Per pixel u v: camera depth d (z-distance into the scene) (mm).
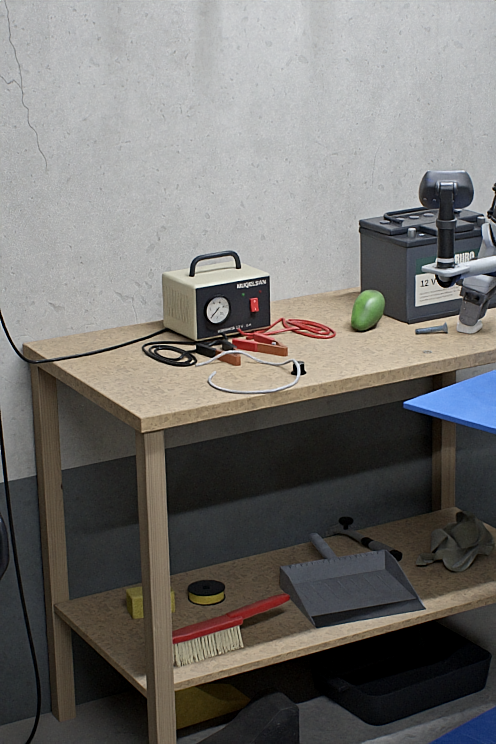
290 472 3959
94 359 3429
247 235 3749
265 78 3674
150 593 3203
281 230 3787
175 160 3620
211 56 3600
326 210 3830
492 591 3686
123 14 3482
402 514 4147
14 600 3697
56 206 3516
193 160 3640
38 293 3545
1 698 3742
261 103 3684
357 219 3875
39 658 3762
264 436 3900
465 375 4134
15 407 3585
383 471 4087
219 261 3731
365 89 3800
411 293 3599
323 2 3695
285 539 3999
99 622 3588
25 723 3764
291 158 3753
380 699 3681
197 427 3810
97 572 3779
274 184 3749
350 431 4011
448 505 4140
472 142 3974
